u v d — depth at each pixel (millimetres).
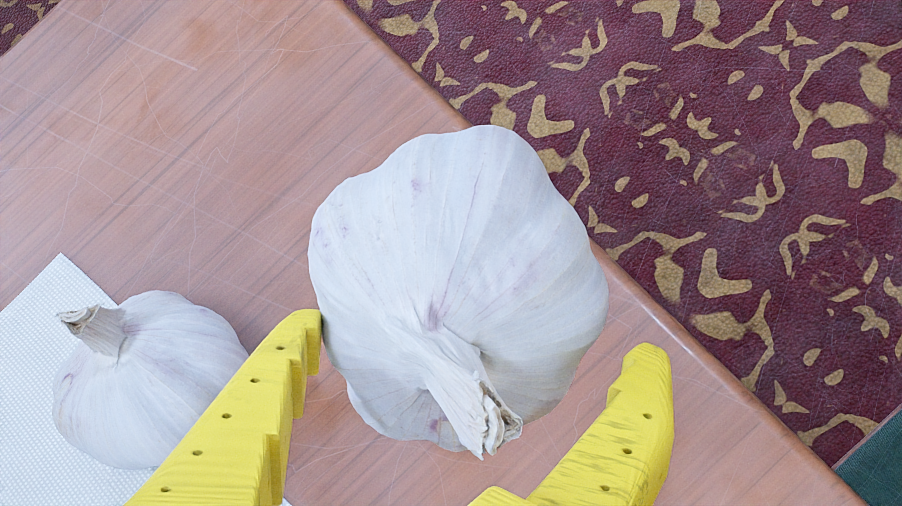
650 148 1353
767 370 1225
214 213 518
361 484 452
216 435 247
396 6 1536
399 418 279
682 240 1303
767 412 416
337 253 267
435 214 261
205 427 248
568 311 269
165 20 566
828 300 1230
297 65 532
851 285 1228
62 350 517
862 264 1232
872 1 1330
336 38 530
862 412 1181
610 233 1332
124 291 518
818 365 1210
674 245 1304
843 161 1276
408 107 505
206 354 451
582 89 1408
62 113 566
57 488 494
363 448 457
